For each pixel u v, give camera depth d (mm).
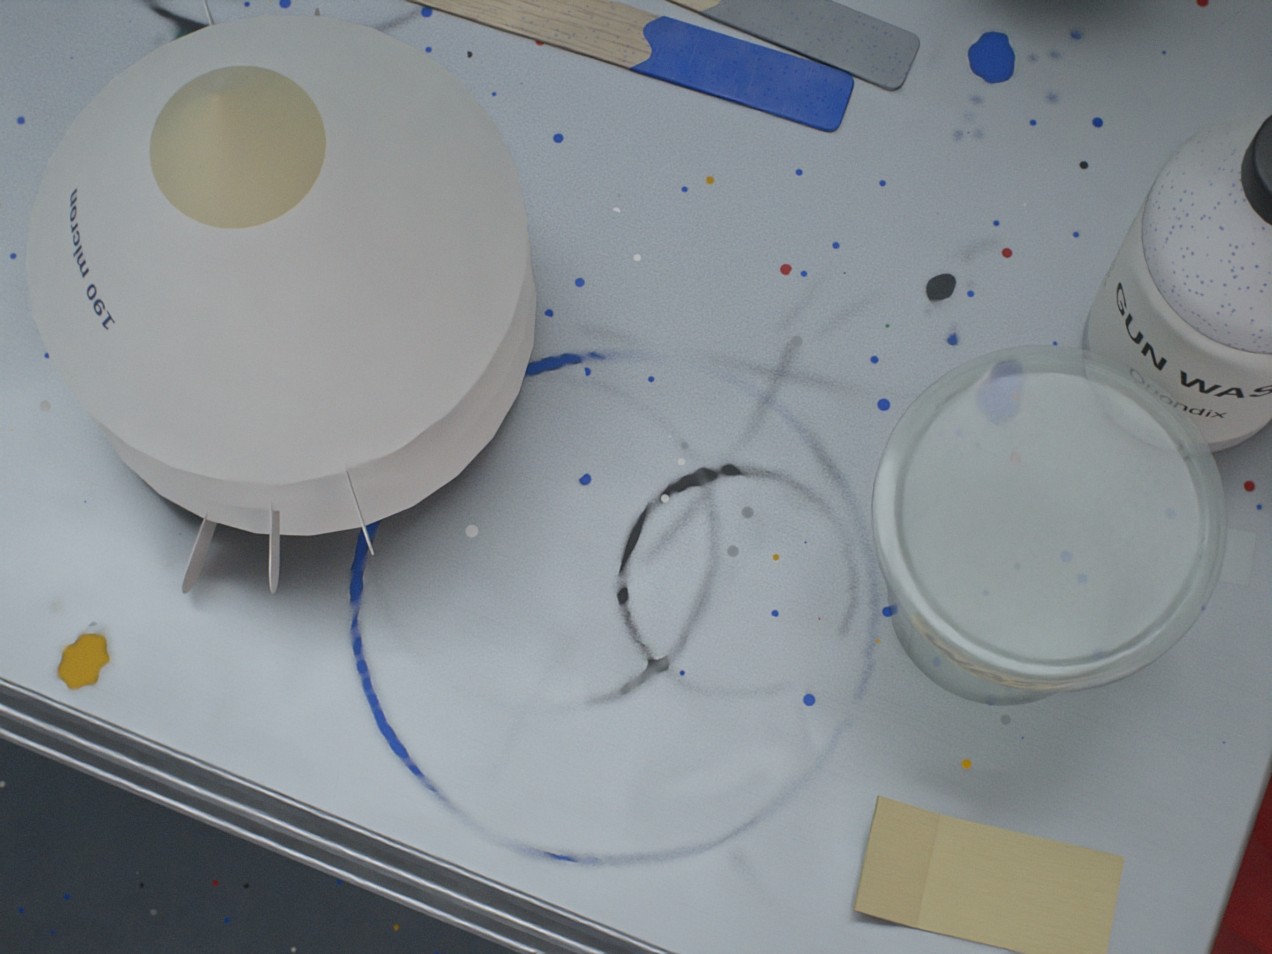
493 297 704
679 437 784
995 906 741
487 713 760
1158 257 679
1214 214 661
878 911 735
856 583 771
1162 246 676
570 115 816
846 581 771
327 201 651
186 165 635
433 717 759
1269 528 775
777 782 753
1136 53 822
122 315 676
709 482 780
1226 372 702
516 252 713
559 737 757
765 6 824
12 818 1650
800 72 817
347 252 661
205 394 679
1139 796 751
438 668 764
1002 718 759
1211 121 815
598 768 755
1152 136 813
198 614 769
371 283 669
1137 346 726
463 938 1627
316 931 1629
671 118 815
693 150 812
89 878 1639
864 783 753
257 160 632
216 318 662
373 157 665
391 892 953
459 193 694
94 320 686
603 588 771
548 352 793
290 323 664
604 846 748
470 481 781
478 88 819
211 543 775
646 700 761
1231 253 660
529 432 785
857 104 817
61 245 695
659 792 753
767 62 818
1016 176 809
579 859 747
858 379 790
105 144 683
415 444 724
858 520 776
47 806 1652
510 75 820
